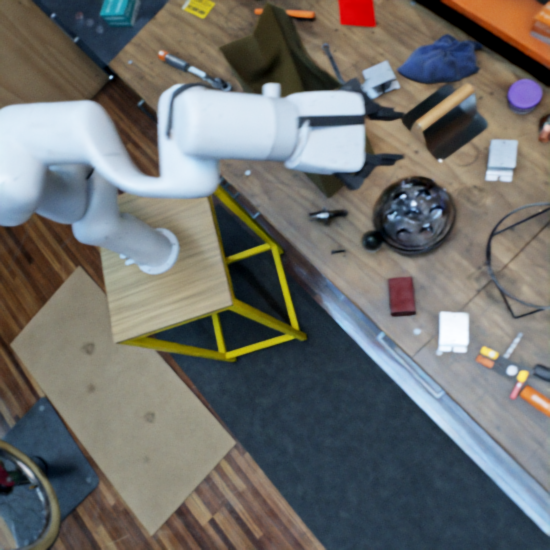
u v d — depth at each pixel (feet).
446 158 3.745
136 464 7.038
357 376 6.454
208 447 6.801
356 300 3.699
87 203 3.490
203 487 6.713
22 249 8.482
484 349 3.321
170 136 2.057
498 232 3.470
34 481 5.754
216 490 6.655
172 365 7.233
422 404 6.176
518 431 3.218
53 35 7.524
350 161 2.155
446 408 6.091
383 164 2.288
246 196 4.153
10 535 7.363
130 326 4.354
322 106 2.068
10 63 7.373
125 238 3.747
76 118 2.143
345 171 2.179
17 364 7.994
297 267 7.027
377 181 3.860
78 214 3.288
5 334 8.192
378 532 5.985
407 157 3.835
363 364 6.464
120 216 3.811
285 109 1.957
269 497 6.444
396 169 3.839
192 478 6.769
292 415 6.578
